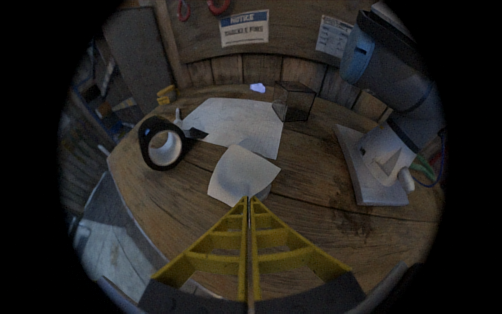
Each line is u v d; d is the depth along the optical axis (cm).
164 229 10.7
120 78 26.2
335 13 10.8
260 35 24.8
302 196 13.7
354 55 5.9
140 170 16.6
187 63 38.8
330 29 15.5
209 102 32.4
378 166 11.3
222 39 28.1
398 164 8.1
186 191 14.4
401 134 7.0
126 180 14.9
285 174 15.9
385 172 10.4
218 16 20.5
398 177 8.3
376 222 9.3
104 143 104.5
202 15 19.9
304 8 13.5
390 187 10.6
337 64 23.1
